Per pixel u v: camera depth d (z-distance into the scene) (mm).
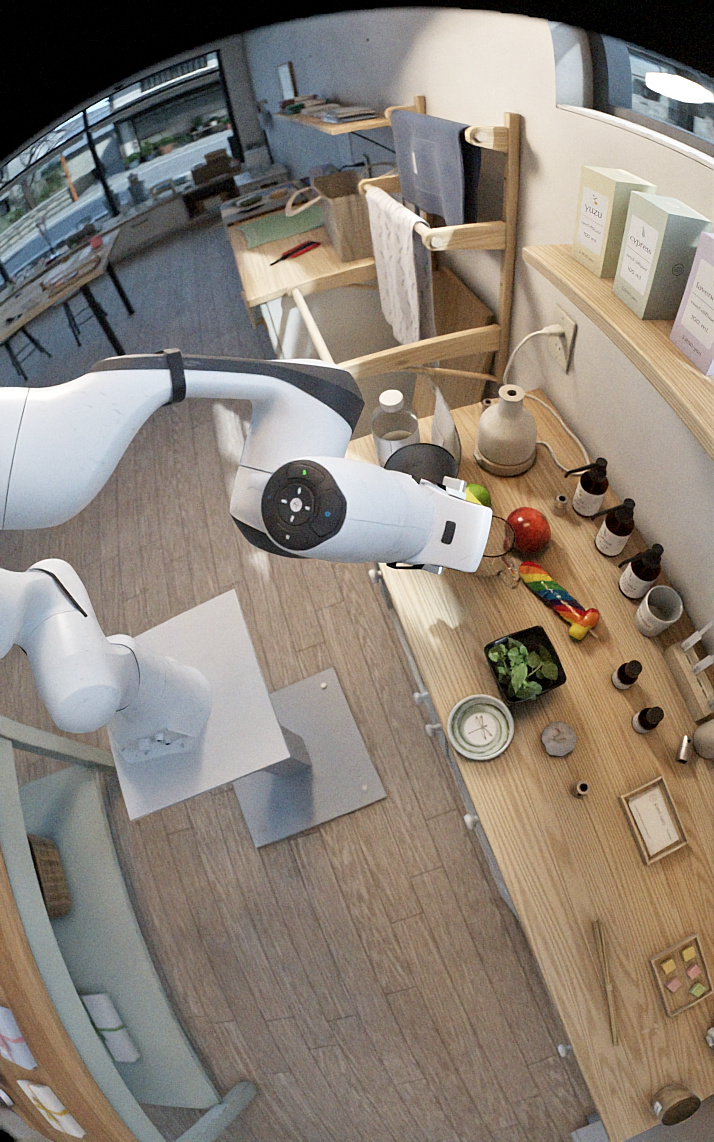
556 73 283
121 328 2548
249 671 874
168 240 3104
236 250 1264
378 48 470
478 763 739
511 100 427
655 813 686
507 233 729
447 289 1112
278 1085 1186
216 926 1398
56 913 1128
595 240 425
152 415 2159
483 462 890
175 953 1363
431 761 1549
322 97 1038
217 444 2038
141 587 1821
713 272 307
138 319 2557
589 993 608
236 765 819
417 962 1343
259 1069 1209
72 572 573
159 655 814
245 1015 1287
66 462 275
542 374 950
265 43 753
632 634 789
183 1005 1294
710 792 696
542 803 713
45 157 1291
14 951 661
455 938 1363
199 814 1525
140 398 304
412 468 742
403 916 1395
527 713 759
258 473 415
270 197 1432
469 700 750
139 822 1521
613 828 693
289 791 1528
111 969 1144
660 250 340
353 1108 1151
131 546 1891
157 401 318
